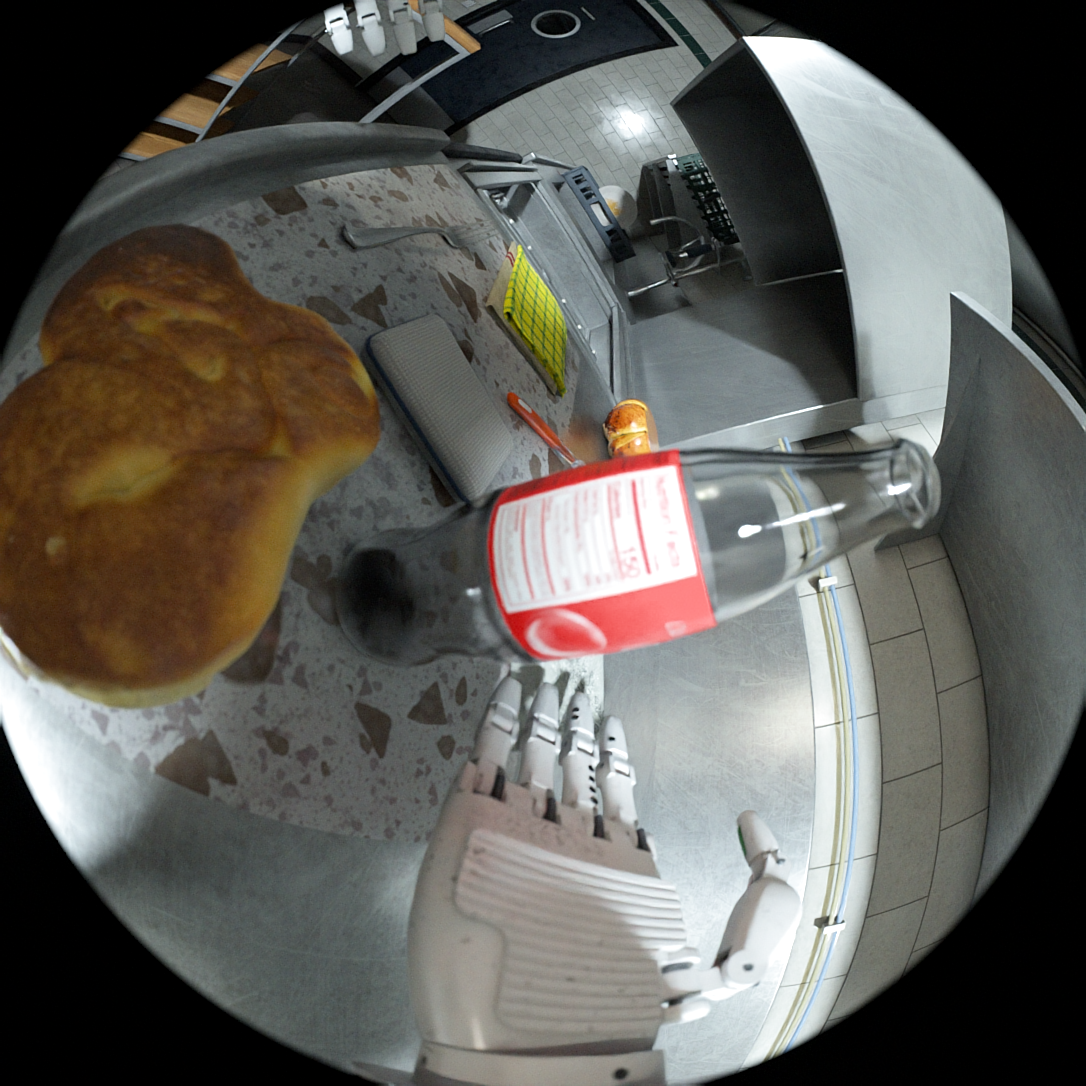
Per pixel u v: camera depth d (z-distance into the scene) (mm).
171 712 74
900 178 153
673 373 809
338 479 112
